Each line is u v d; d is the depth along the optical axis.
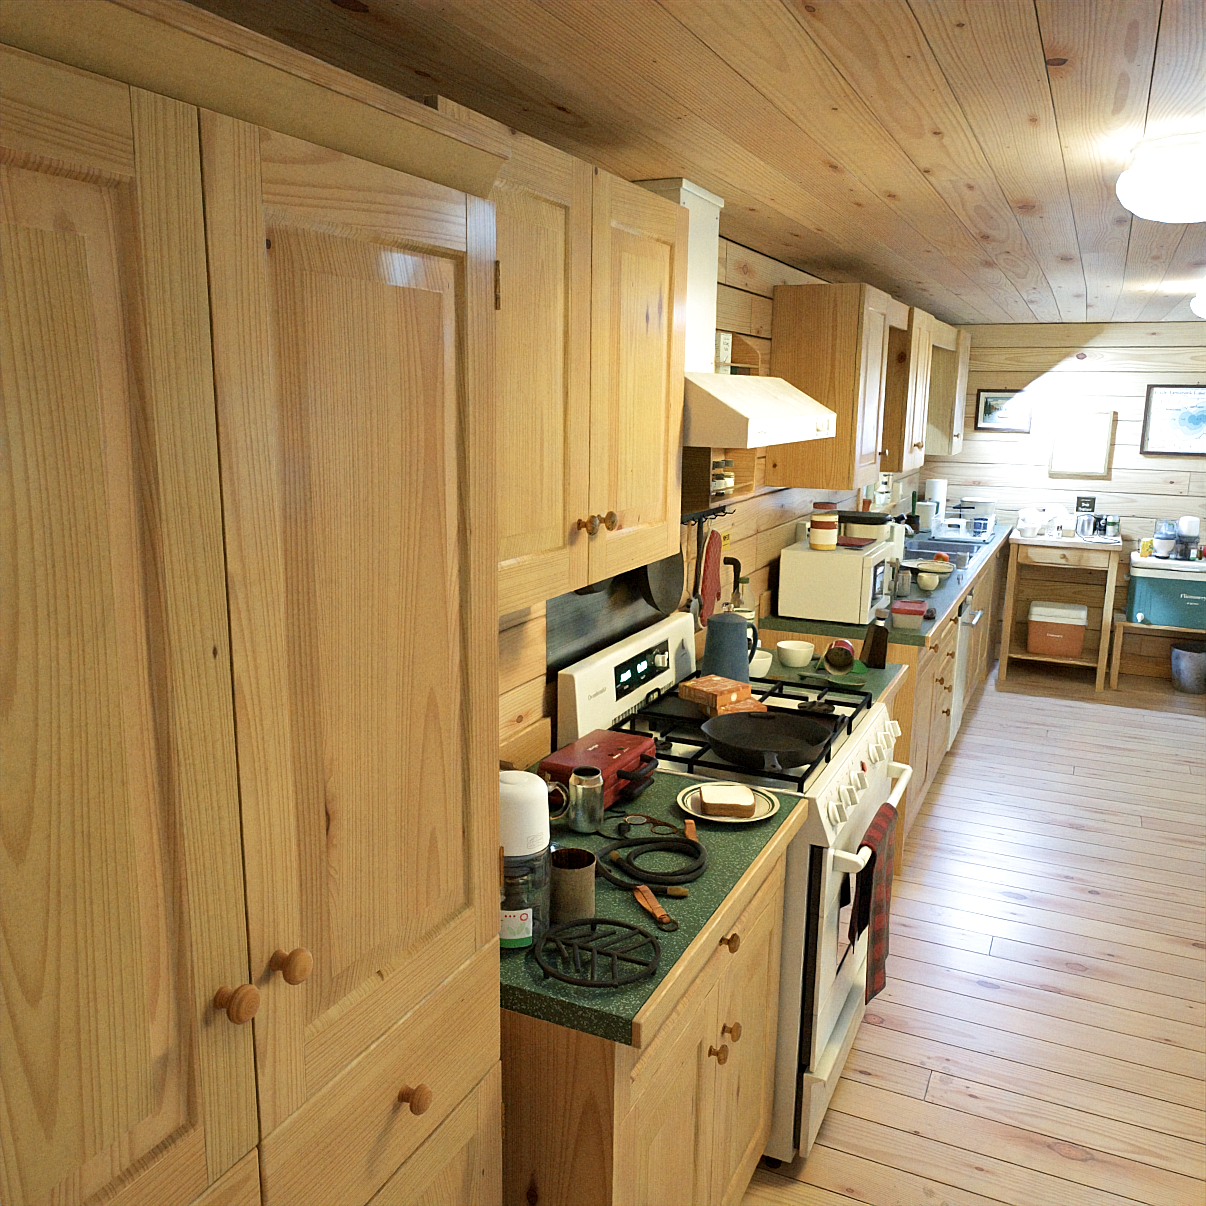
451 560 1.176
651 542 2.029
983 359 6.746
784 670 3.158
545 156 1.518
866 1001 2.344
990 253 3.430
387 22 1.351
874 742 2.640
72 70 0.697
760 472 3.736
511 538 1.543
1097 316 5.971
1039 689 6.329
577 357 1.671
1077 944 3.376
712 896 1.732
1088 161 2.083
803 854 2.187
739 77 1.564
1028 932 3.448
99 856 0.780
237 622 0.882
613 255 1.766
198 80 0.799
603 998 1.436
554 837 1.952
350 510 1.003
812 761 2.265
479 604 1.232
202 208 0.806
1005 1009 3.011
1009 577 6.403
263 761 0.927
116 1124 0.820
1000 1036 2.884
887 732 2.665
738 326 3.359
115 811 0.789
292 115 0.893
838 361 3.603
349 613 1.017
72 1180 0.789
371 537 1.037
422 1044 1.214
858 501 5.284
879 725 2.721
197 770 0.858
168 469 0.801
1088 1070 2.743
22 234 0.677
